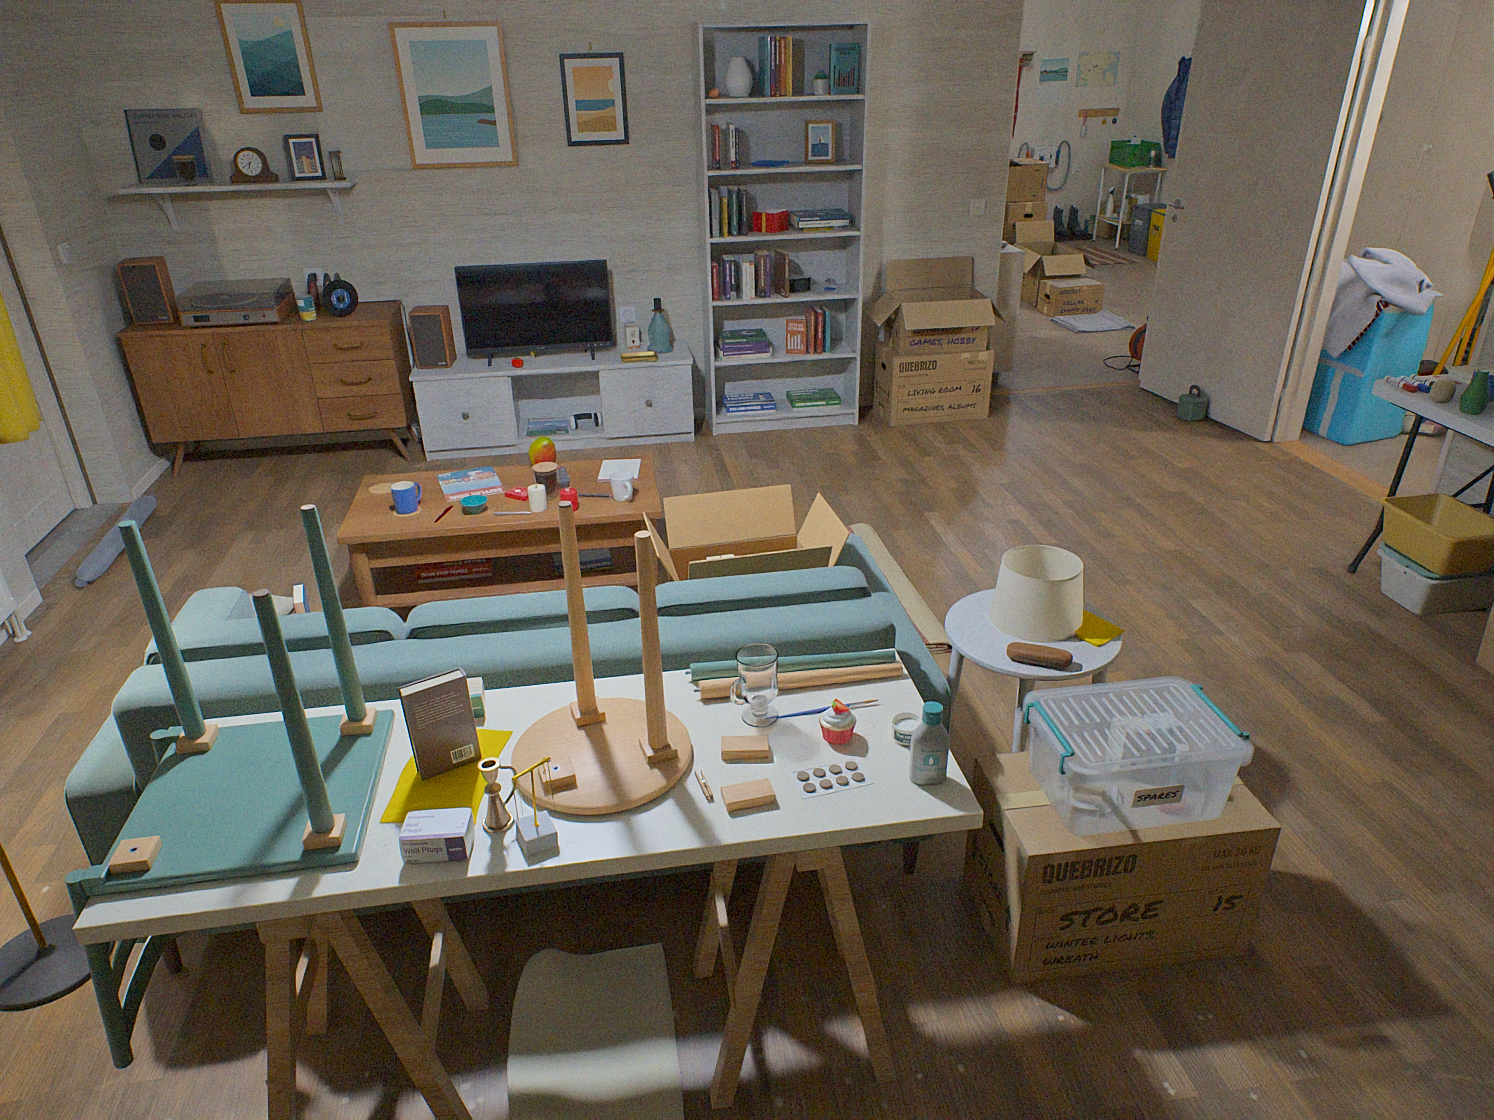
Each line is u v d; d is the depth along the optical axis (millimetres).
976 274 5651
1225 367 5390
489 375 5070
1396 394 3613
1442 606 3679
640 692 2023
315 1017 2202
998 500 4664
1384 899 2507
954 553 4200
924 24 5043
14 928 2516
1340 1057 2130
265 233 5008
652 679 1726
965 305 5309
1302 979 2303
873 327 5696
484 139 4954
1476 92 5569
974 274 5650
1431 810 2785
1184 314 5615
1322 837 2699
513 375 5121
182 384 4860
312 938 2103
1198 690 2280
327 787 1751
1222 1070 2107
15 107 4172
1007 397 5968
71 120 4620
